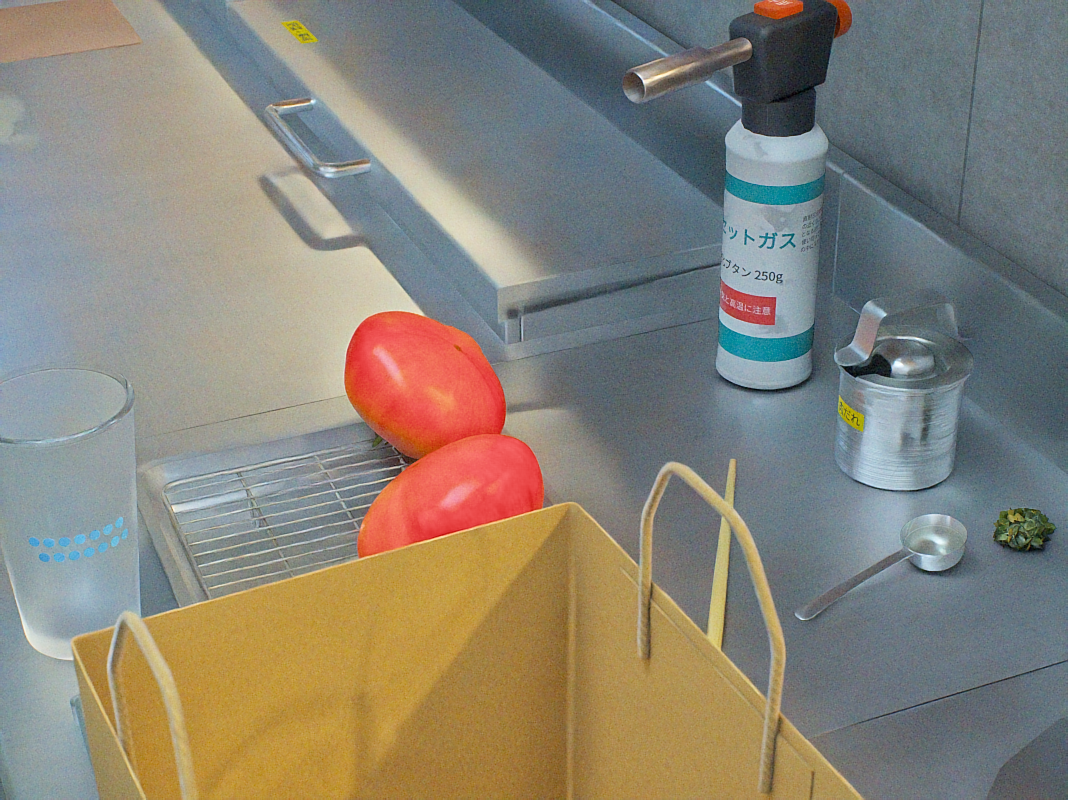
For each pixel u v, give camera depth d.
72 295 1.463
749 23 1.202
